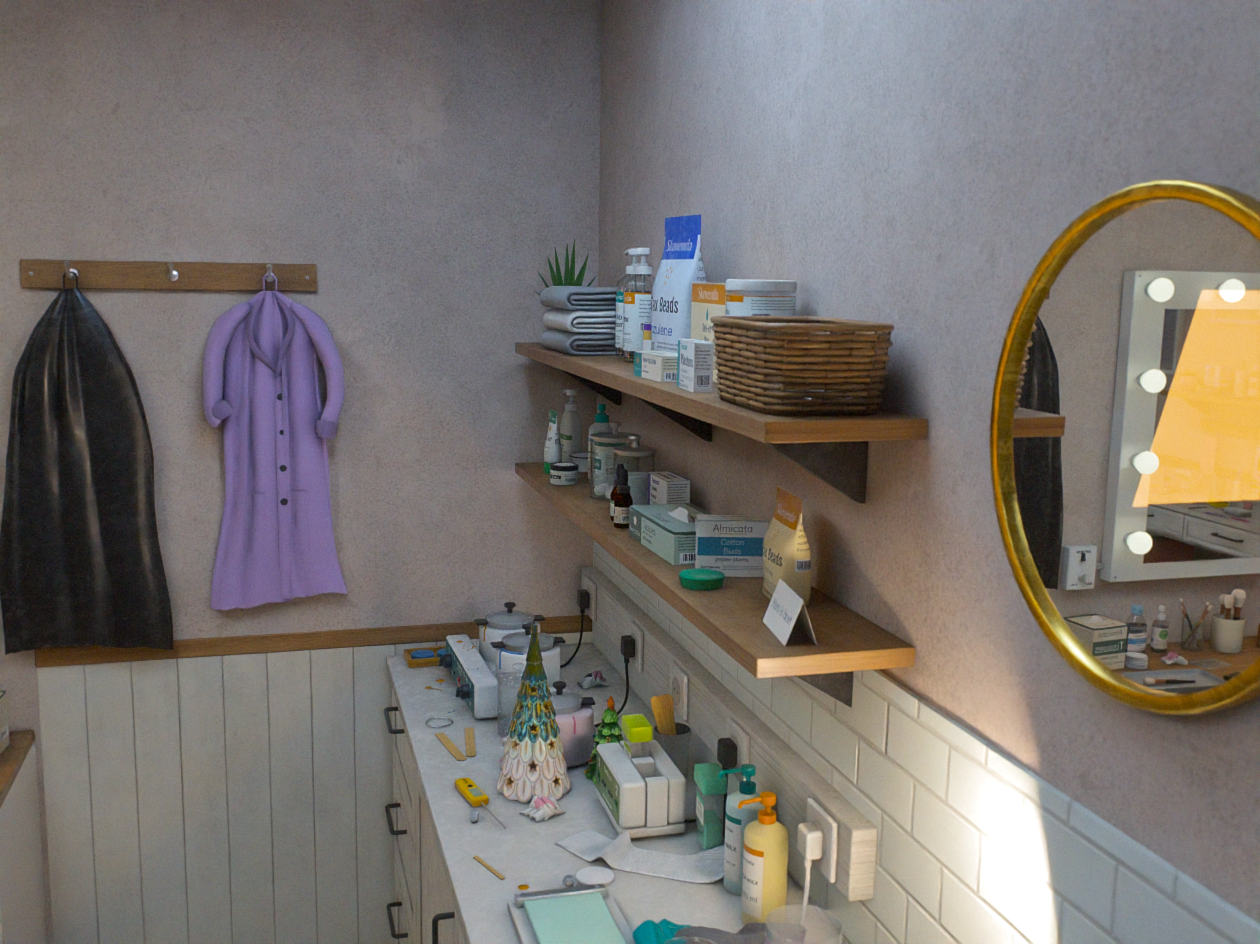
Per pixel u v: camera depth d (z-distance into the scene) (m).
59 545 2.667
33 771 2.732
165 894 2.893
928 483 1.478
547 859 1.932
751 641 1.524
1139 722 1.126
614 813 2.024
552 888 1.842
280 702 2.895
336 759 2.953
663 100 2.423
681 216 2.112
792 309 1.756
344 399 2.829
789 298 1.746
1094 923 1.183
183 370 2.725
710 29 2.157
